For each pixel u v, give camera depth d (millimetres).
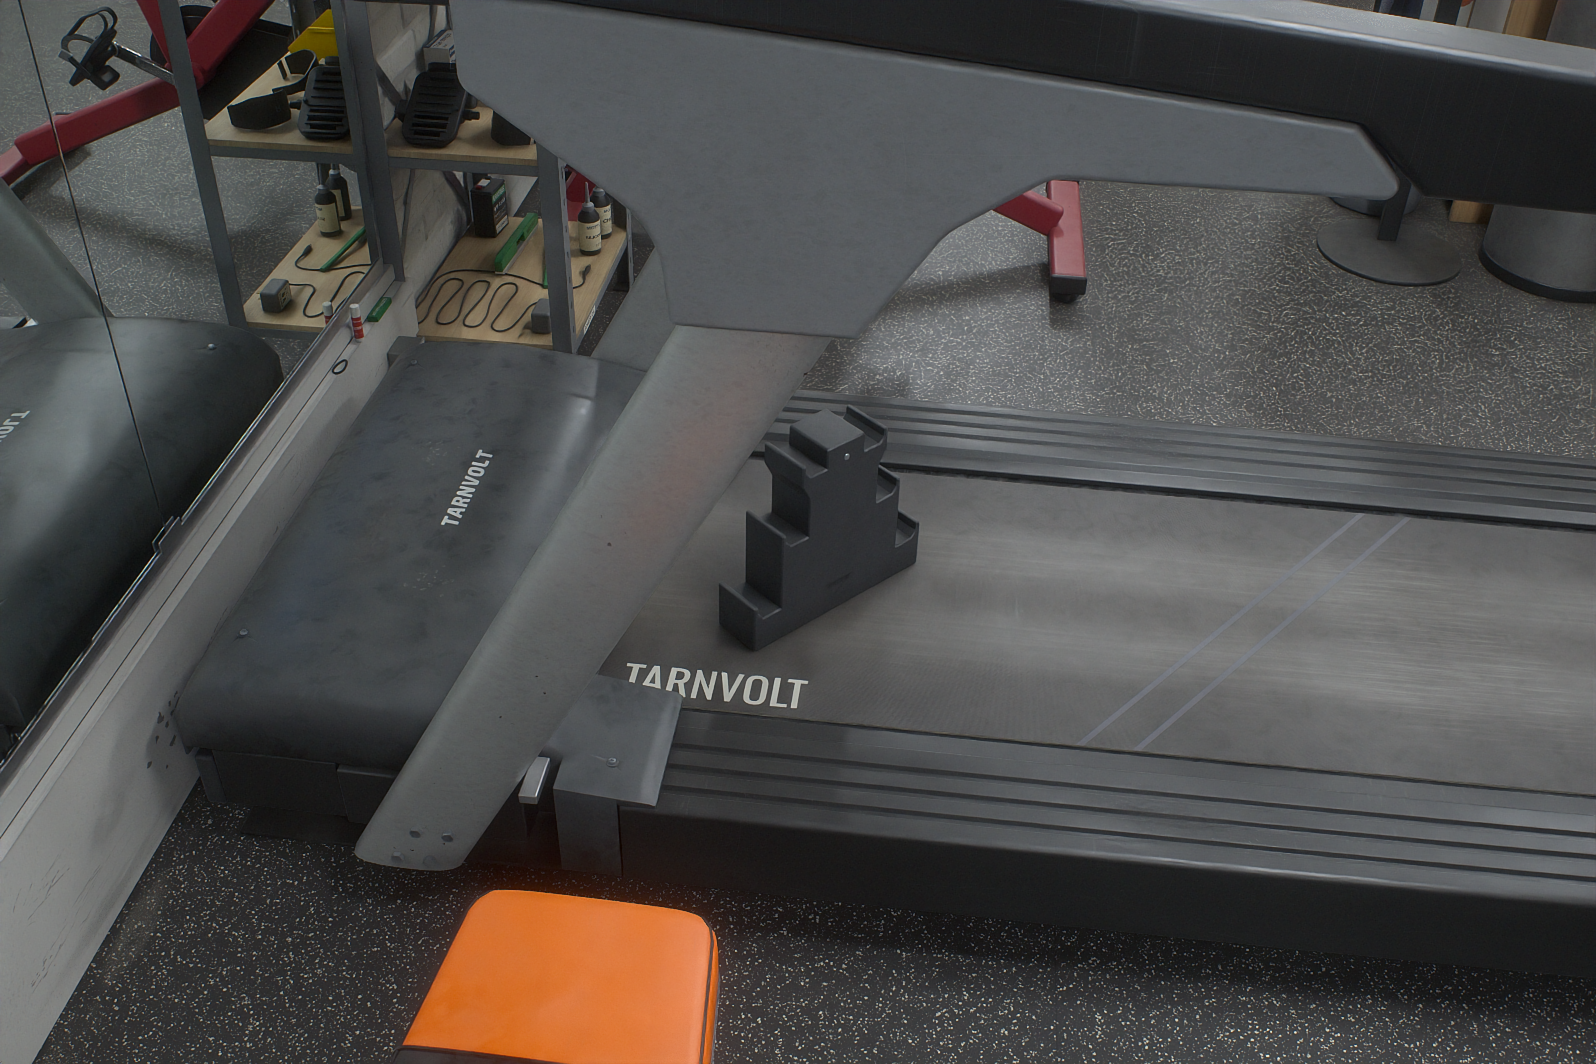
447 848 1797
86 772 1752
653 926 1304
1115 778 1790
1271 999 1804
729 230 1251
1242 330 3130
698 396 1363
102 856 1804
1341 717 1908
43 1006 1697
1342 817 1754
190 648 1988
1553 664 1999
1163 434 2395
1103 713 1905
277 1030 1735
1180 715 1904
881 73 1155
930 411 2441
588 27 1160
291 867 1929
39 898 1673
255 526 2154
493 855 1948
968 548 2173
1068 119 1159
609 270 2992
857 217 1230
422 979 1798
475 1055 1195
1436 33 1119
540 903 1321
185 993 1771
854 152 1197
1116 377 2963
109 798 1810
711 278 1280
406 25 2678
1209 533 2216
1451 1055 1744
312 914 1870
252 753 1837
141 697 1868
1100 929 1767
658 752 1786
